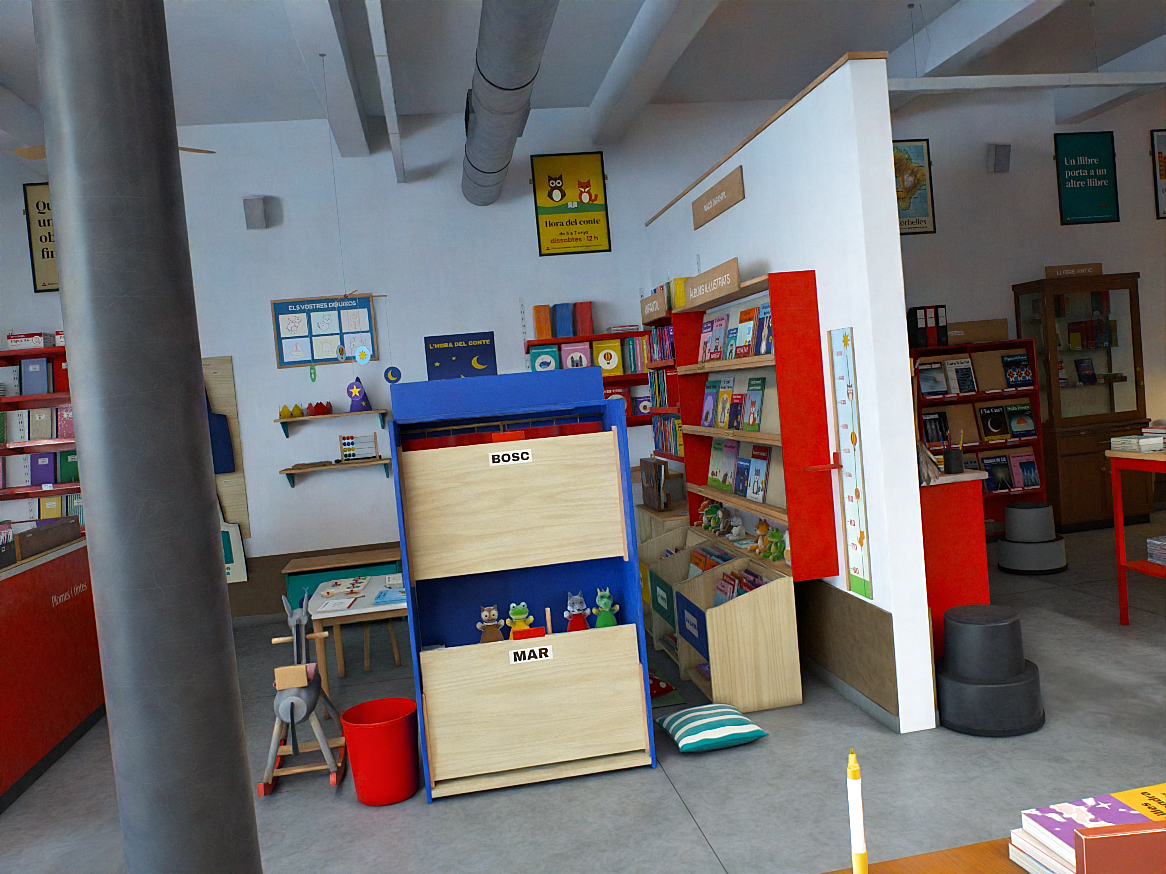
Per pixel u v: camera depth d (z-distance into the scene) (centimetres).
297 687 349.0
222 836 121.2
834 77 356.7
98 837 325.9
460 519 341.9
